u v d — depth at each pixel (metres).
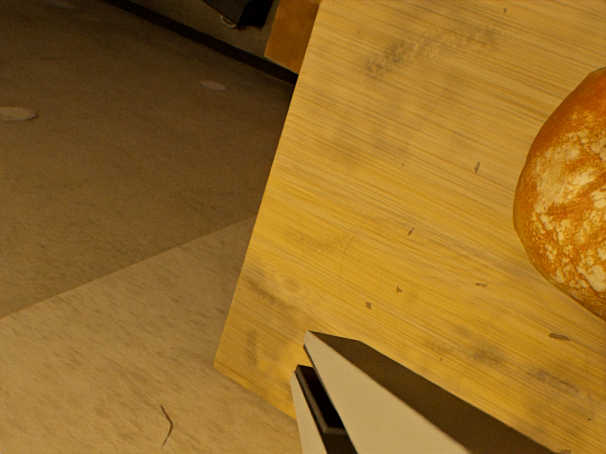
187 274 0.463
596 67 0.198
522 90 0.213
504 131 0.223
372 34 0.231
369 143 0.253
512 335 0.259
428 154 0.242
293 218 0.292
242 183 0.634
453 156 0.237
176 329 0.405
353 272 0.288
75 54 0.839
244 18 1.021
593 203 0.172
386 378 0.102
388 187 0.258
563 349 0.250
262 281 0.321
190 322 0.415
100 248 0.460
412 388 0.099
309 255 0.297
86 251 0.452
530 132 0.218
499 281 0.251
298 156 0.274
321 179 0.273
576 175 0.174
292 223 0.293
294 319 0.322
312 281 0.303
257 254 0.314
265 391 0.362
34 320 0.374
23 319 0.372
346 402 0.108
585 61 0.199
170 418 0.338
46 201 0.495
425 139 0.240
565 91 0.206
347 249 0.283
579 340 0.245
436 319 0.276
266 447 0.340
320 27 0.241
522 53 0.208
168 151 0.650
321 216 0.282
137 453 0.312
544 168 0.184
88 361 0.357
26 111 0.631
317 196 0.279
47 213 0.480
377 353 0.130
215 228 0.537
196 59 0.997
